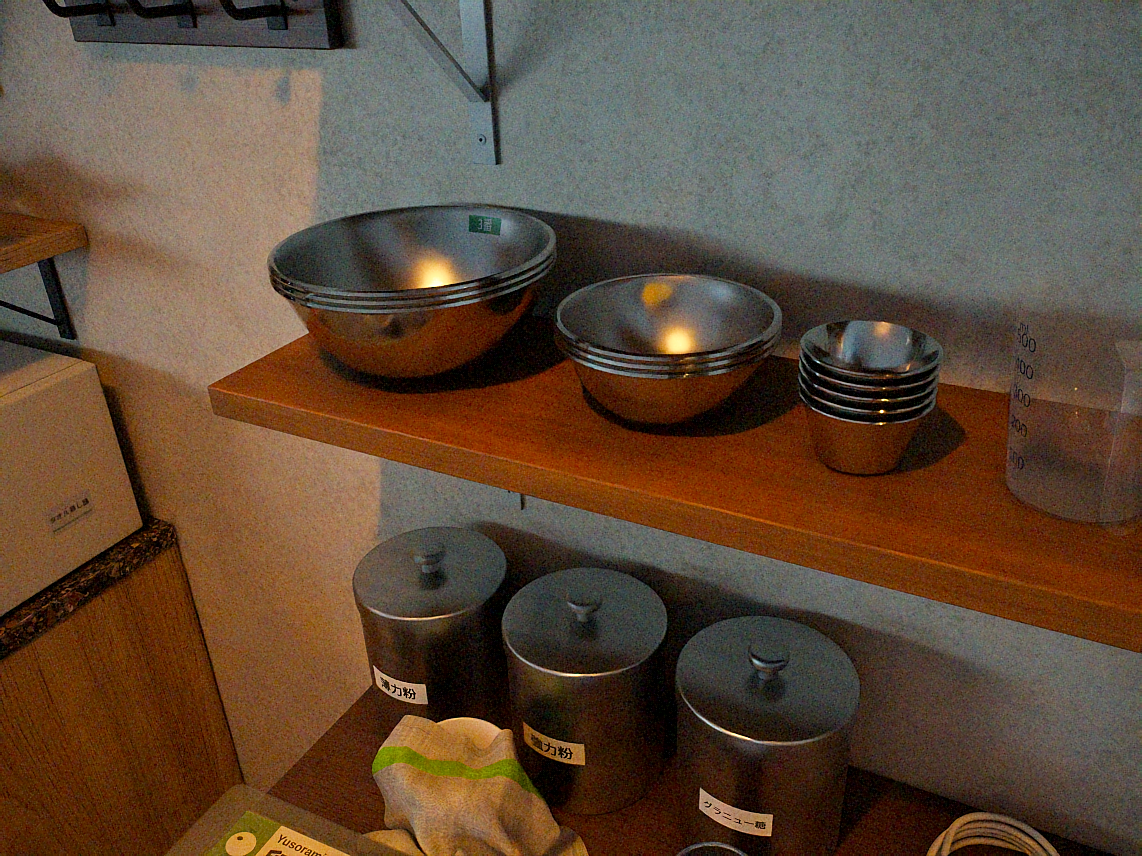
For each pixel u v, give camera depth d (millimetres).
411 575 868
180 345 1062
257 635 1251
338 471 1029
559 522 909
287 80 831
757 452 596
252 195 910
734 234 701
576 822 821
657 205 719
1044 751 769
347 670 1188
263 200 907
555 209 762
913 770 840
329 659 1196
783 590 820
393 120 797
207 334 1031
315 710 1265
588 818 825
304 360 746
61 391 1063
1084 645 713
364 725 929
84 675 1150
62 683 1124
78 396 1083
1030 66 568
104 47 917
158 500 1221
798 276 692
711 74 658
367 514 1037
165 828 1317
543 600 830
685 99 674
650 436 618
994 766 798
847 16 602
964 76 586
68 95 970
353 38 781
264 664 1274
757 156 668
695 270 728
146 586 1208
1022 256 615
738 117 662
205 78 874
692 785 754
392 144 809
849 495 549
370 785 864
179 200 961
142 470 1208
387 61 775
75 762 1162
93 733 1178
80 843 1192
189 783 1342
